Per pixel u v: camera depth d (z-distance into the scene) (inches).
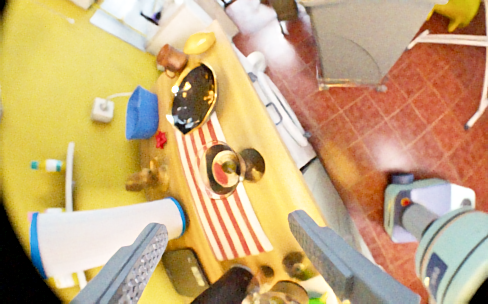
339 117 42.38
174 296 10.72
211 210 12.71
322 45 25.55
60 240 3.17
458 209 9.75
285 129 22.44
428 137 29.70
